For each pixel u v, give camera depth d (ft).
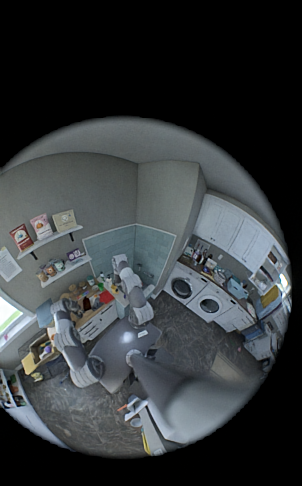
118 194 2.628
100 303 3.449
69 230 1.914
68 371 3.659
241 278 3.345
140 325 1.409
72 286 3.380
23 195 0.820
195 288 4.906
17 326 2.398
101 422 1.726
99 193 2.205
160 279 5.293
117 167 1.760
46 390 2.501
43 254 2.199
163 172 1.741
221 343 3.958
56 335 0.908
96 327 4.166
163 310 6.199
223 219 2.410
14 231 1.062
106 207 2.726
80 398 2.680
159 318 5.825
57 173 1.006
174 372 0.185
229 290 3.146
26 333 2.804
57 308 1.154
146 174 2.160
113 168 1.734
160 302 6.647
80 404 2.415
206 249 4.654
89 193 2.016
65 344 0.862
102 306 3.373
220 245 3.298
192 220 2.996
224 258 3.965
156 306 6.439
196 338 4.645
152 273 5.496
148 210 3.323
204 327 5.027
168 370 0.218
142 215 3.696
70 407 2.141
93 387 3.225
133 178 2.409
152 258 4.828
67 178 1.289
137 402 2.582
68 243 2.629
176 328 5.275
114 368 1.145
